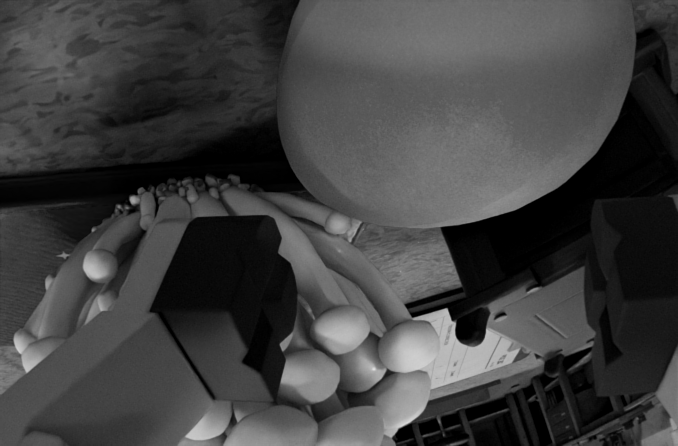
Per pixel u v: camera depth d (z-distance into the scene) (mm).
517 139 79
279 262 76
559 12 70
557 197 163
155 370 61
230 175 146
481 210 94
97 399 56
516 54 72
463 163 83
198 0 113
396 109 81
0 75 111
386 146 86
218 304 59
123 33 114
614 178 154
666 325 50
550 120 77
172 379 64
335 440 111
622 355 54
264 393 68
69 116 129
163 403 64
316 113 92
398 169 88
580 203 155
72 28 108
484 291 158
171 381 64
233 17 119
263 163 163
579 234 155
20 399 52
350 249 137
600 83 76
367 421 115
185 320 60
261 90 141
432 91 77
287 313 76
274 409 103
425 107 79
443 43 74
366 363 125
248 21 121
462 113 77
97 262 110
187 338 63
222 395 70
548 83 74
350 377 125
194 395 68
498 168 83
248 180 167
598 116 80
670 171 143
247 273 63
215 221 70
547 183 89
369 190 96
